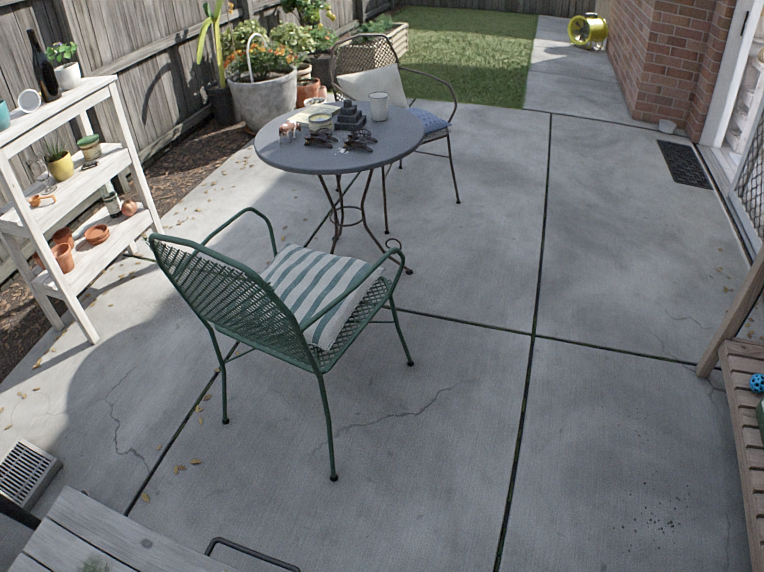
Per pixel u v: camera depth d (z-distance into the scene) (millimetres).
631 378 1711
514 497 1396
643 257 2261
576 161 3045
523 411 1637
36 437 1555
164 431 1602
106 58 2610
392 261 2289
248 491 1435
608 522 1303
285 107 3363
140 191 2070
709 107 3126
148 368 1824
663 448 1474
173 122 3390
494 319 1979
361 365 1820
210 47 3364
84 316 1843
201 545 1293
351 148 1656
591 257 2271
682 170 2960
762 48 2811
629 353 1819
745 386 1356
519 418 1615
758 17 2579
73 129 2518
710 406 1580
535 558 1243
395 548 1293
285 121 1881
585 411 1617
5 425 1586
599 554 1230
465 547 1286
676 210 2591
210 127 3710
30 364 1834
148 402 1697
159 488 1432
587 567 1205
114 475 1459
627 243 2351
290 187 2864
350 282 1410
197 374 1800
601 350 1825
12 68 2002
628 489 1378
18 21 1953
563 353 1824
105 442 1557
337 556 1278
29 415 1630
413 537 1317
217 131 3635
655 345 1827
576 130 3441
